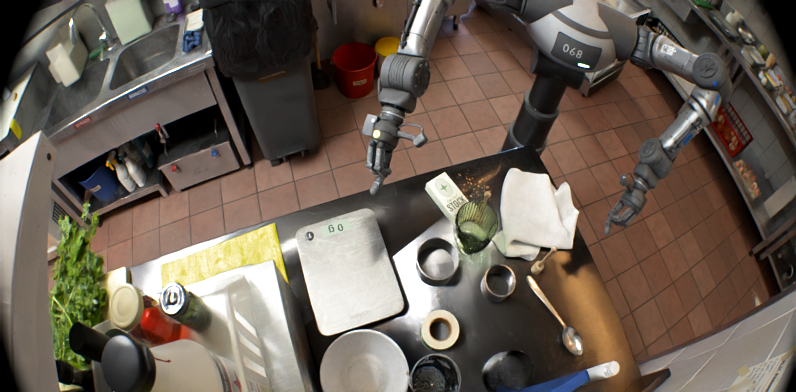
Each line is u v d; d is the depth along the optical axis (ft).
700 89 1.731
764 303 1.513
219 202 6.015
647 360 2.791
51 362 0.590
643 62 2.311
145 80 3.910
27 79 3.461
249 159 6.119
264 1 3.627
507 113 7.201
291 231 2.534
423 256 2.502
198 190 6.102
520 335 2.287
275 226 2.540
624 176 2.007
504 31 8.532
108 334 1.058
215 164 5.856
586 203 6.365
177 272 2.326
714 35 6.896
